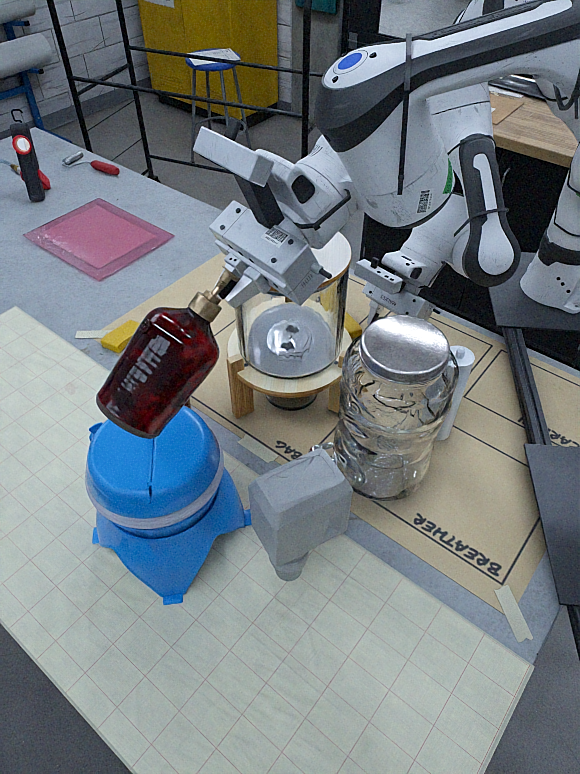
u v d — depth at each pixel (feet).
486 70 1.556
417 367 2.512
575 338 7.496
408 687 2.578
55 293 4.558
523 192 6.817
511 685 2.583
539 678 5.330
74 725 5.071
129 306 4.444
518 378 3.793
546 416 3.669
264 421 3.645
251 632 2.745
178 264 4.826
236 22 11.906
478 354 4.064
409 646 2.700
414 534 3.100
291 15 12.561
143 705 2.530
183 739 2.440
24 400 3.770
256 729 2.466
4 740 4.993
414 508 3.210
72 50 13.211
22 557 3.011
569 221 3.834
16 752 4.932
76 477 3.354
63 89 13.468
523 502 3.235
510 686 2.581
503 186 6.931
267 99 13.710
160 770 2.364
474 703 2.533
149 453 2.544
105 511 2.517
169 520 2.493
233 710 2.516
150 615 2.802
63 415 3.680
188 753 2.405
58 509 3.208
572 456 3.311
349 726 2.473
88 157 6.187
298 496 2.354
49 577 2.935
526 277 4.359
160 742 2.433
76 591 2.885
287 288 2.004
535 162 6.529
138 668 2.635
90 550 3.038
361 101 1.628
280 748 2.417
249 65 9.177
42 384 3.869
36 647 2.699
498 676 2.609
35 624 2.773
